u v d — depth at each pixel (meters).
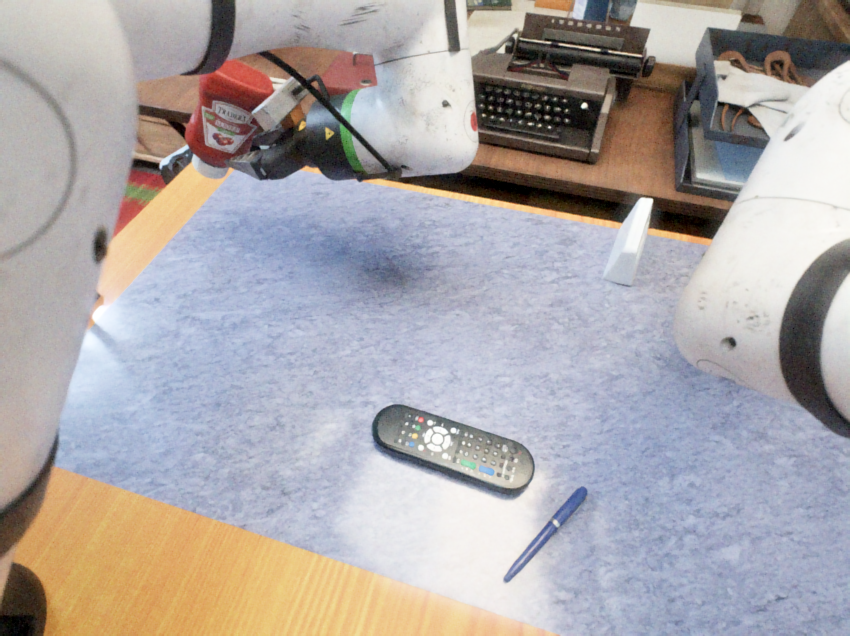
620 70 0.929
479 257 0.750
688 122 0.952
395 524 0.499
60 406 0.144
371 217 0.810
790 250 0.267
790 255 0.263
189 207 0.826
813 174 0.276
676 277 0.725
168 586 0.463
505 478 0.508
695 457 0.546
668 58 1.022
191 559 0.478
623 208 0.998
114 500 0.514
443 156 0.489
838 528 0.499
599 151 0.856
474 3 1.349
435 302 0.691
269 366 0.621
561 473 0.534
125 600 0.455
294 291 0.703
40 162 0.095
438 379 0.610
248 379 0.608
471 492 0.520
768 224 0.284
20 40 0.083
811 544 0.489
